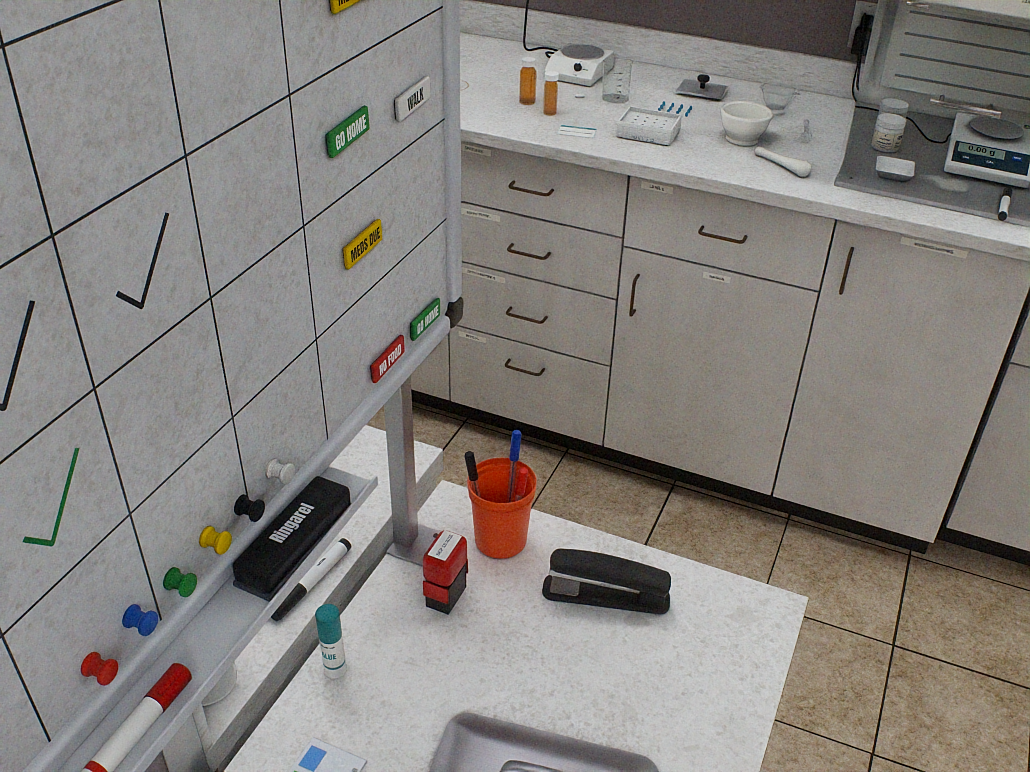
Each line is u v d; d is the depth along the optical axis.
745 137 2.229
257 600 0.819
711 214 2.181
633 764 1.008
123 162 0.608
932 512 2.364
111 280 0.626
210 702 1.056
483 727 1.039
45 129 0.546
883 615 2.365
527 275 2.472
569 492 2.685
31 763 0.668
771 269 2.194
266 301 0.793
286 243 0.797
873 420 2.295
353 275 0.911
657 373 2.473
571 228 2.346
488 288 2.543
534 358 2.607
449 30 0.942
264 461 0.853
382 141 0.895
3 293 0.549
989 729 2.115
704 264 2.265
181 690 0.740
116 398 0.659
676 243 2.255
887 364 2.203
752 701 1.081
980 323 2.063
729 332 2.325
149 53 0.603
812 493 2.479
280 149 0.756
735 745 1.037
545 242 2.397
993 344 2.075
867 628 2.334
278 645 1.127
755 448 2.475
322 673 1.098
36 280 0.569
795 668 2.239
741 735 1.047
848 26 2.427
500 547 1.225
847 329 2.197
